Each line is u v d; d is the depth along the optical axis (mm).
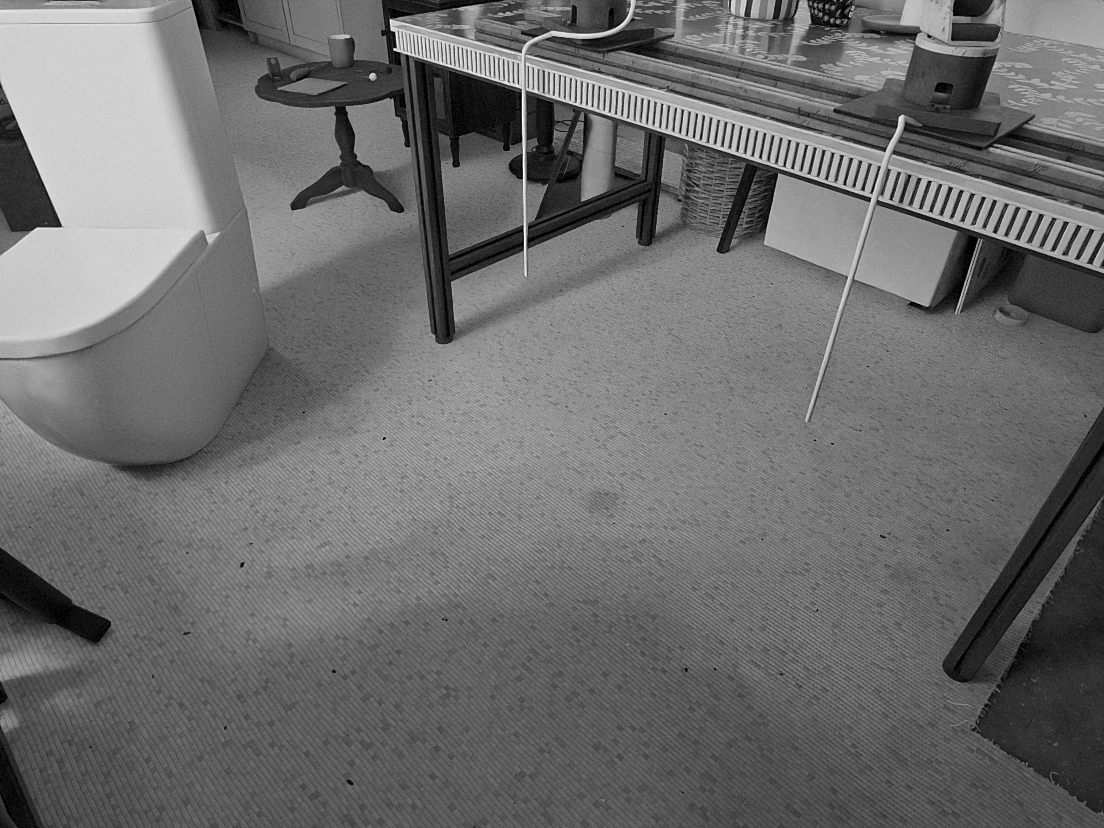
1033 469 1588
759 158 979
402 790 1040
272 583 1322
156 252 1381
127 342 1270
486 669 1194
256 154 3034
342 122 2488
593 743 1099
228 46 4537
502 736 1105
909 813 1022
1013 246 835
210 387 1570
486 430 1665
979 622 1100
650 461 1592
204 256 1475
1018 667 1206
